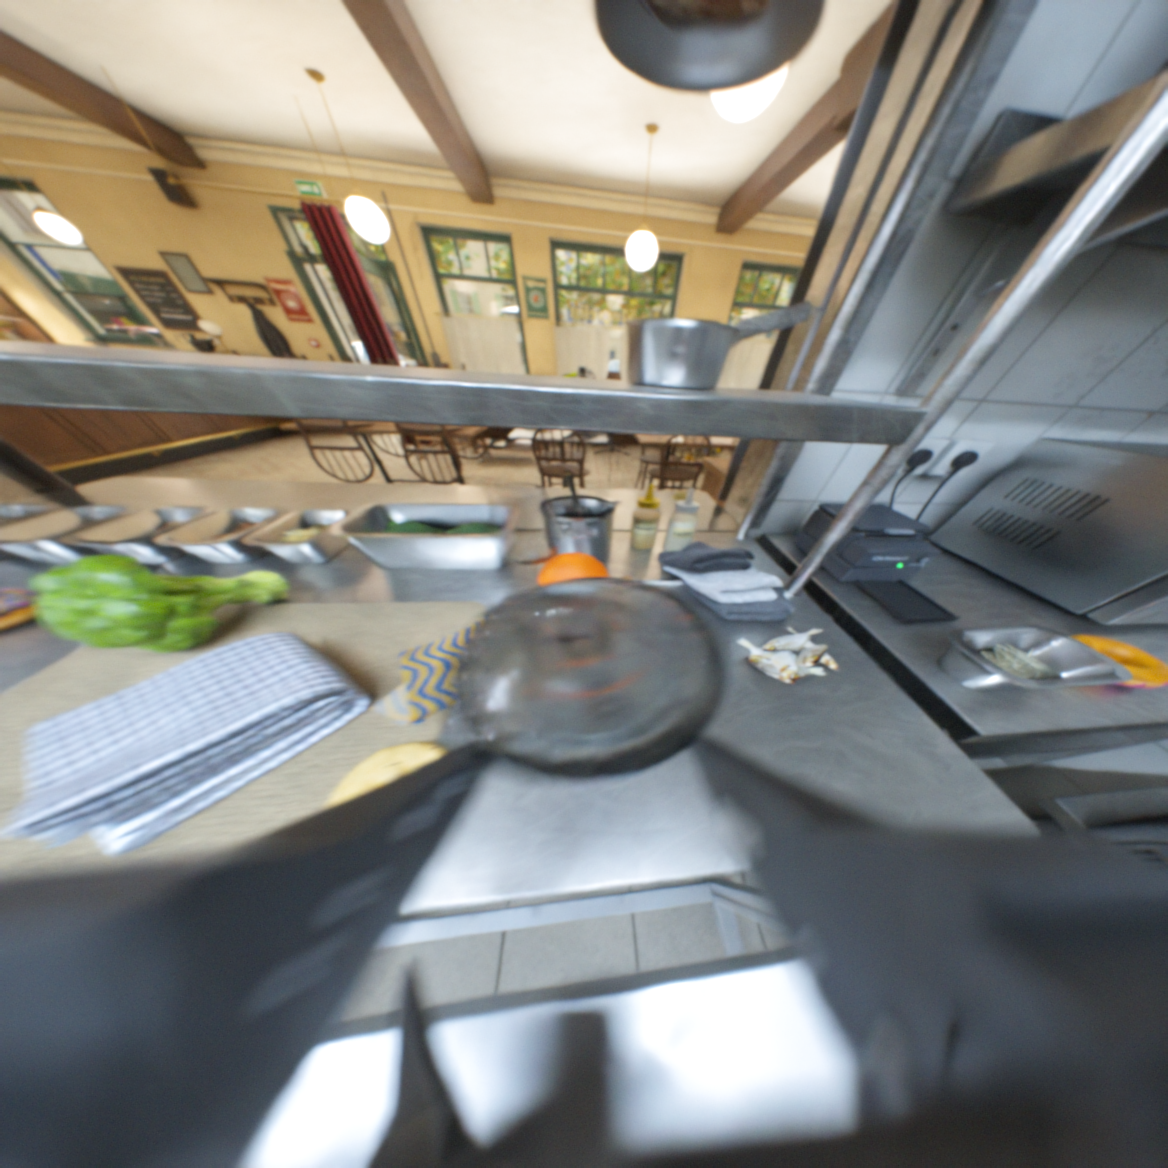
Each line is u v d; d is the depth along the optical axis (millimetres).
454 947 709
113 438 2909
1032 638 428
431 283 3770
